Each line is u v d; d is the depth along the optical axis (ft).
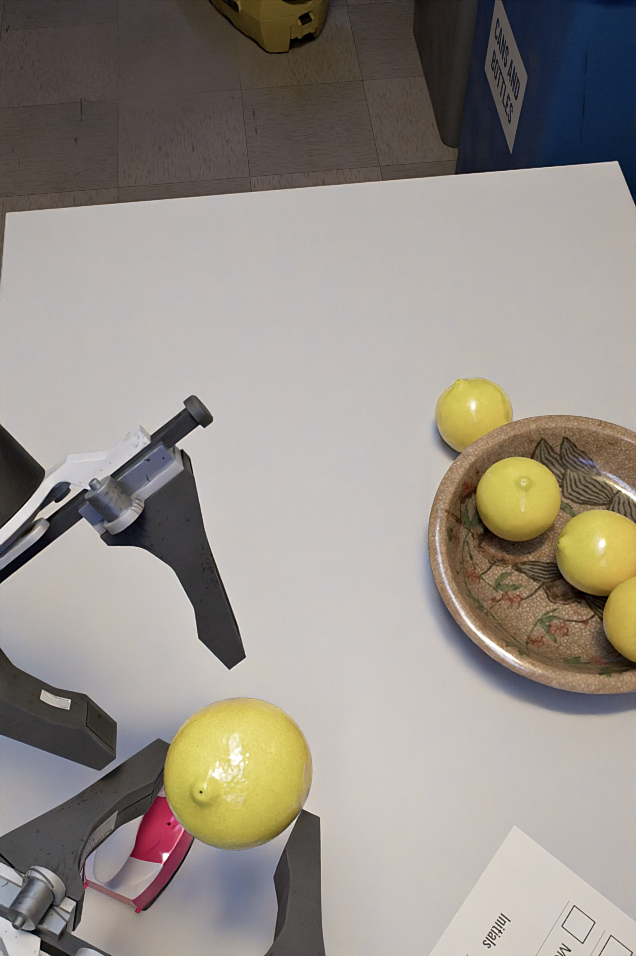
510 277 2.770
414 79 7.122
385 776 2.045
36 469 1.051
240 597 2.260
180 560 1.091
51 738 1.135
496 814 2.004
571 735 2.088
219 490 2.411
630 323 2.680
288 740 1.202
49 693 1.181
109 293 2.749
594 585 2.039
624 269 2.783
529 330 2.669
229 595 2.263
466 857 1.961
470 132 5.804
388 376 2.590
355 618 2.231
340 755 2.069
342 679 2.156
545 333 2.663
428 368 2.603
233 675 2.162
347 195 2.947
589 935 1.883
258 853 1.967
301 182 6.567
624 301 2.721
